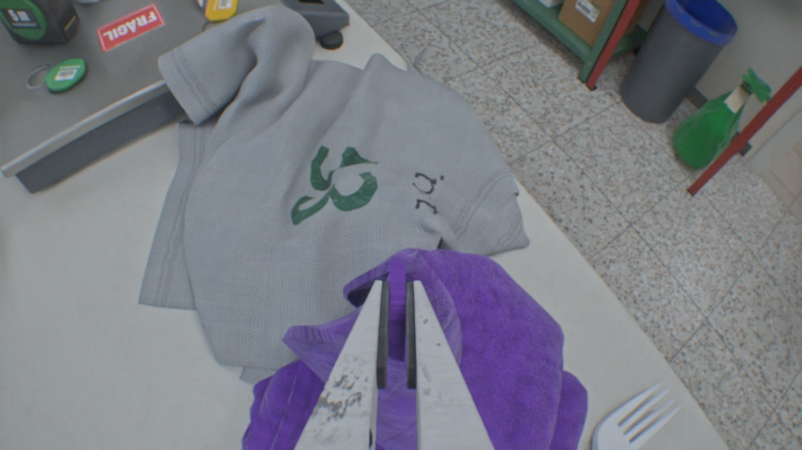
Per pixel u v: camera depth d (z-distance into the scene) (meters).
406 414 0.192
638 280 1.382
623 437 0.297
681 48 1.397
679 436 0.303
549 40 1.903
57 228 0.341
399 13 1.887
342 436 0.072
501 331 0.292
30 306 0.306
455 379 0.086
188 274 0.332
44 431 0.265
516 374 0.273
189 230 0.331
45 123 0.321
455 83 1.708
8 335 0.293
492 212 0.362
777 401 1.207
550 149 1.598
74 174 0.367
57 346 0.295
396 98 0.422
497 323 0.295
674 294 1.369
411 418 0.195
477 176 0.381
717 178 1.629
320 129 0.388
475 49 1.815
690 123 1.528
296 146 0.357
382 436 0.216
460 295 0.294
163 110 0.376
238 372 0.305
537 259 0.366
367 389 0.084
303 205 0.340
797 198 1.642
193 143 0.377
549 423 0.260
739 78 1.566
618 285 1.368
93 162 0.374
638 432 0.304
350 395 0.082
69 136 0.323
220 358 0.297
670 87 1.541
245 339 0.305
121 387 0.289
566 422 0.279
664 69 1.502
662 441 0.301
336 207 0.325
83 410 0.277
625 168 1.594
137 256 0.337
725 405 1.197
